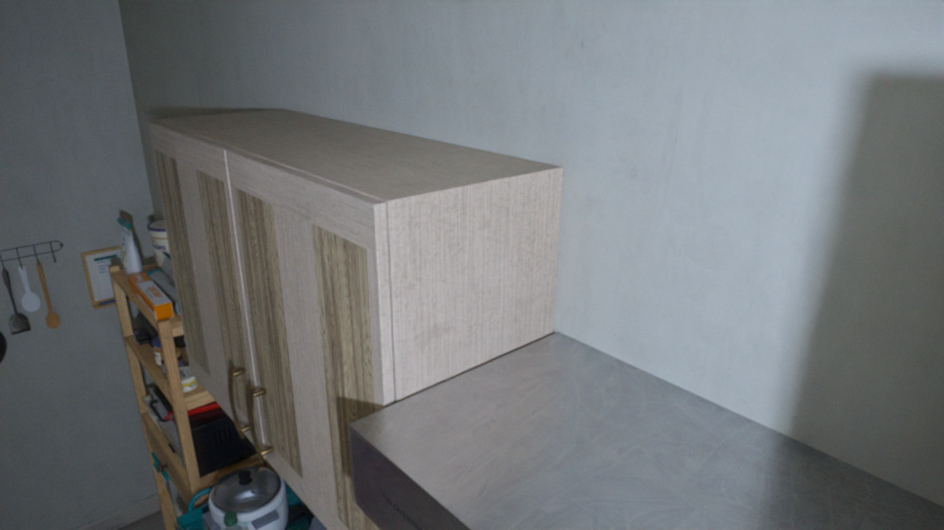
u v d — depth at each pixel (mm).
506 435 723
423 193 736
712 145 715
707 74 699
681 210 765
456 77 1021
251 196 965
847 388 661
